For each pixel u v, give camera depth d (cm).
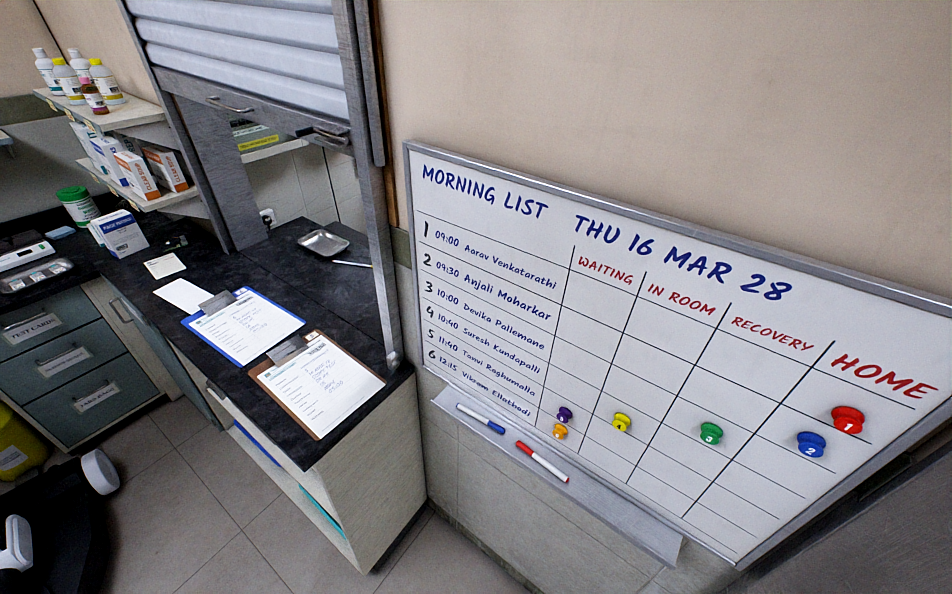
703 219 49.7
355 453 107.0
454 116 64.7
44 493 154.6
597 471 85.2
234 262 152.2
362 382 108.9
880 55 34.6
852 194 40.2
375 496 127.2
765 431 56.7
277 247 161.0
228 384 107.6
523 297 72.7
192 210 147.5
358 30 63.3
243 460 187.4
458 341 92.7
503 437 93.4
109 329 174.6
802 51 37.3
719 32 40.2
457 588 150.6
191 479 179.8
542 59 51.9
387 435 117.8
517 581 152.9
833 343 45.9
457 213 72.2
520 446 90.6
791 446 55.4
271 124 91.9
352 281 144.7
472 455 121.8
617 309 61.6
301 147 212.0
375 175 79.5
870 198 39.5
